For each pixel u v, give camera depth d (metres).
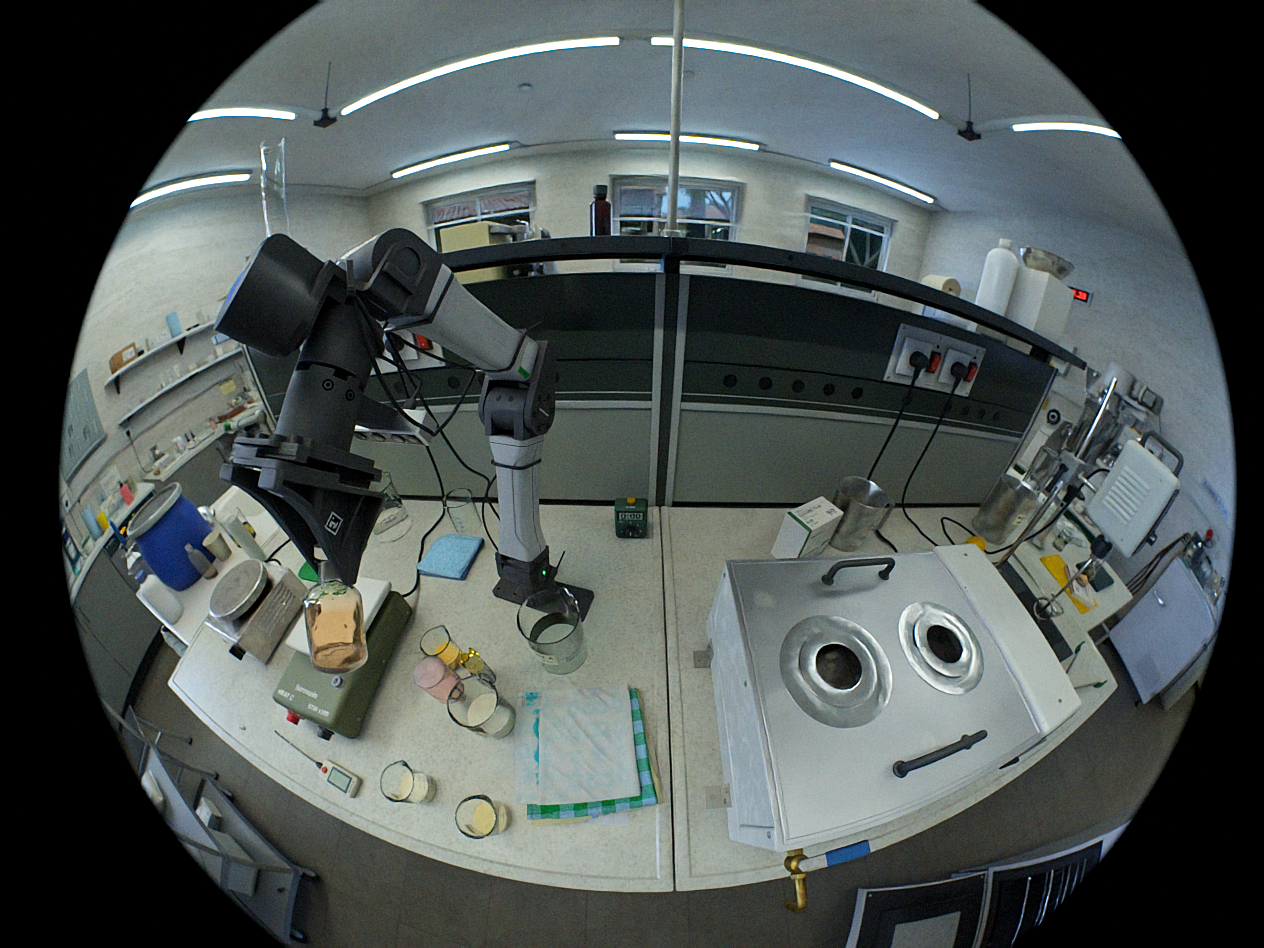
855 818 0.178
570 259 0.660
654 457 0.742
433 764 0.337
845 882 0.569
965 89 0.578
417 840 0.243
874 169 2.279
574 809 0.309
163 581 0.351
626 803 0.321
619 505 0.693
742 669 0.330
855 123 1.514
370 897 0.401
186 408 1.245
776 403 0.662
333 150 1.330
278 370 0.554
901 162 1.895
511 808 0.309
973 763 0.186
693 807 0.326
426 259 0.201
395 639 0.469
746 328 0.569
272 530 0.668
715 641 0.470
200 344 1.266
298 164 1.235
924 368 0.576
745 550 0.717
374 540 0.686
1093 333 1.274
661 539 0.770
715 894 0.609
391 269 0.167
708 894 0.611
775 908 0.543
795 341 0.579
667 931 0.508
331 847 0.496
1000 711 0.220
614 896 0.607
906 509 0.841
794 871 0.199
